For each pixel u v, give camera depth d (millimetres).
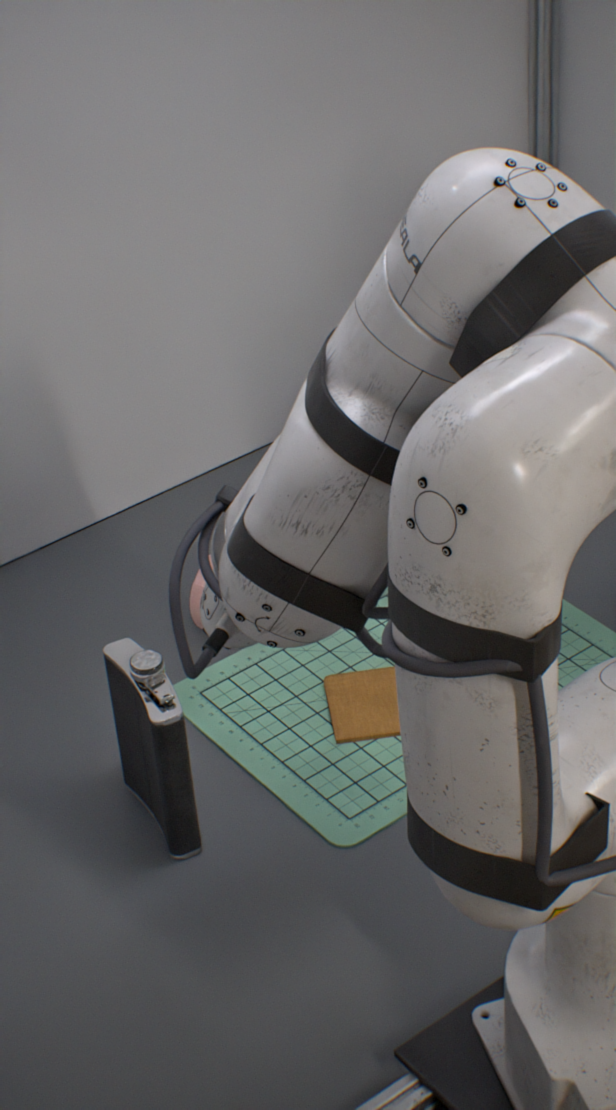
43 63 1344
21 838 1260
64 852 1247
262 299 1574
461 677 749
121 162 1423
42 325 1443
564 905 832
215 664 1398
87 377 1493
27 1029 1124
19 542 1523
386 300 823
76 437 1513
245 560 902
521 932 1032
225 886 1213
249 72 1462
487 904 823
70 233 1422
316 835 1247
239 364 1590
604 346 743
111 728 1348
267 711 1351
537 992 996
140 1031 1119
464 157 796
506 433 705
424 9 1547
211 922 1188
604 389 730
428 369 830
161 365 1536
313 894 1203
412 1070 1054
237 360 1586
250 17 1440
